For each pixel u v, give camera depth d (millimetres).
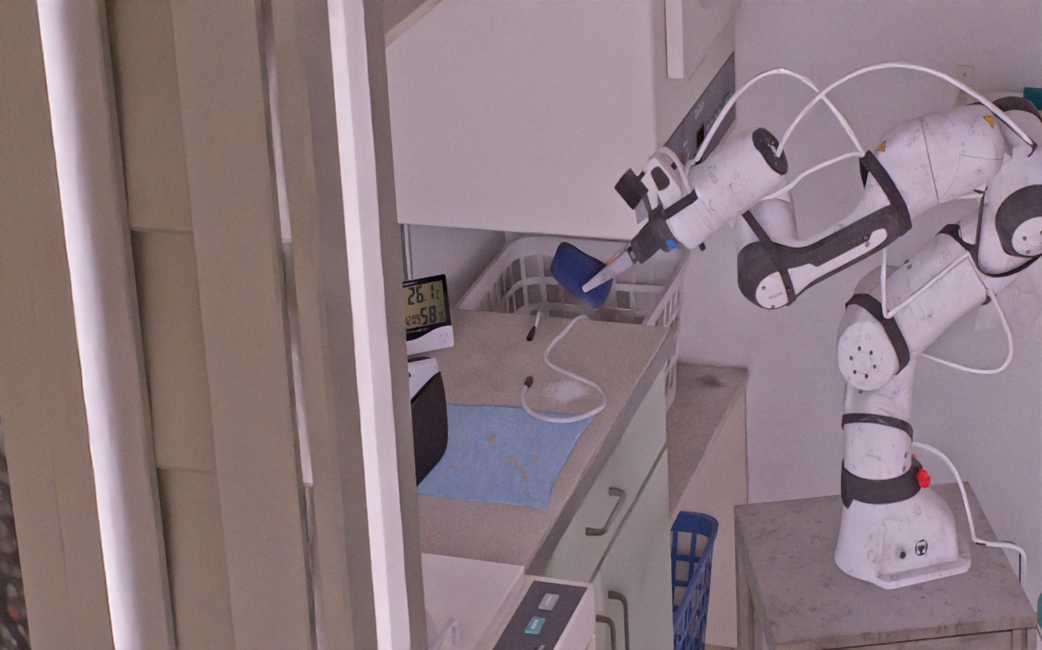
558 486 3366
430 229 4285
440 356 3824
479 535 3250
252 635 1555
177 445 1550
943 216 4336
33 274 1534
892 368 3290
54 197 1508
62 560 1622
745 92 4407
